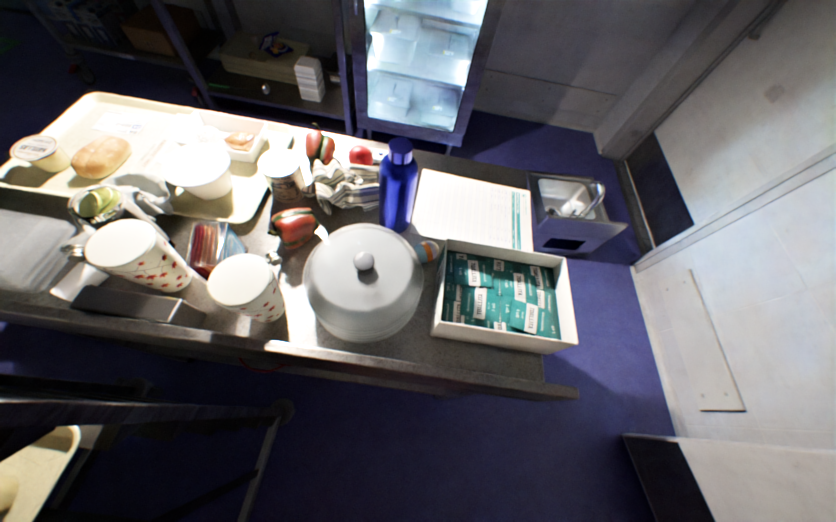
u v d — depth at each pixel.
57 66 2.071
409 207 0.588
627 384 1.456
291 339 0.521
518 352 0.560
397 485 1.149
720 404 1.219
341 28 1.446
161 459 1.101
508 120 2.409
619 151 2.250
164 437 0.503
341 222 0.656
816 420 0.958
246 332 0.518
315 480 1.126
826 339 0.967
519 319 0.524
